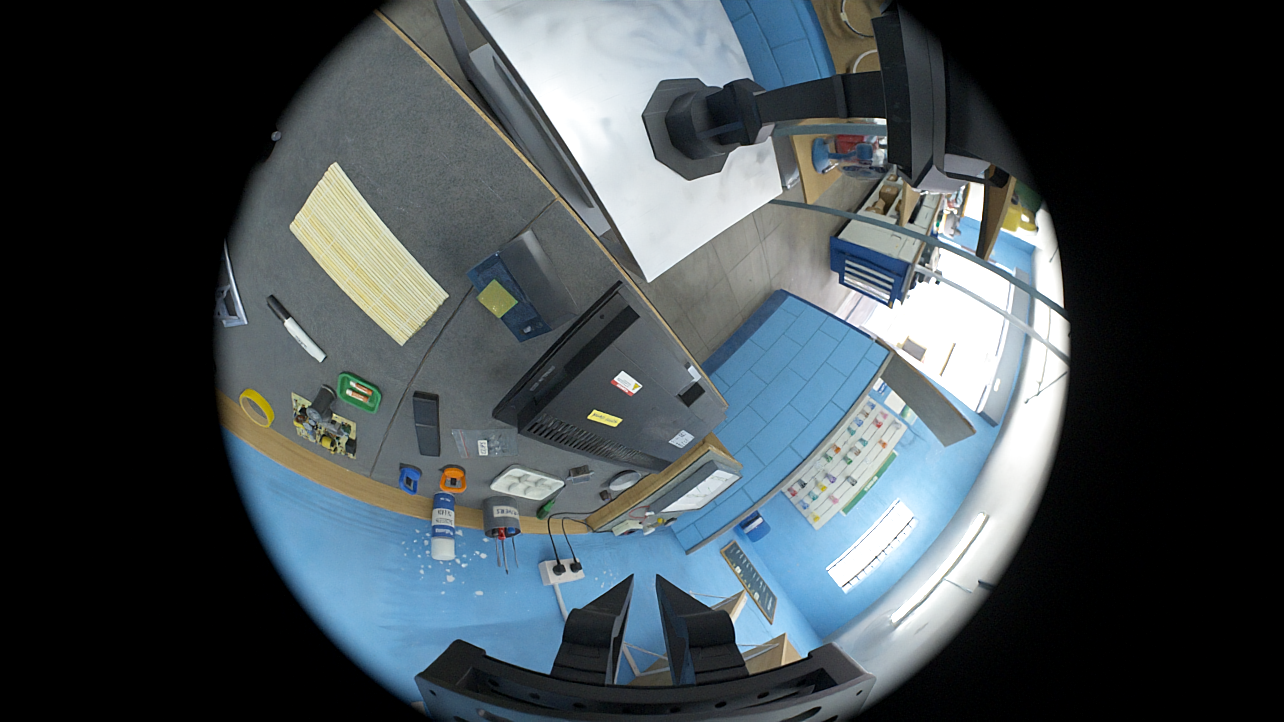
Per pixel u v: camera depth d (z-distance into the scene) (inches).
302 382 6.26
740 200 18.48
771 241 60.61
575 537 29.16
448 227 8.46
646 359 15.06
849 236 66.63
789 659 14.63
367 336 8.36
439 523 13.69
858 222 66.51
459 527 17.29
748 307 71.16
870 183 69.33
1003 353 35.20
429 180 6.87
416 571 10.02
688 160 14.46
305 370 6.26
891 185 64.62
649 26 7.60
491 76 15.82
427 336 10.39
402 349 9.87
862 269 68.71
